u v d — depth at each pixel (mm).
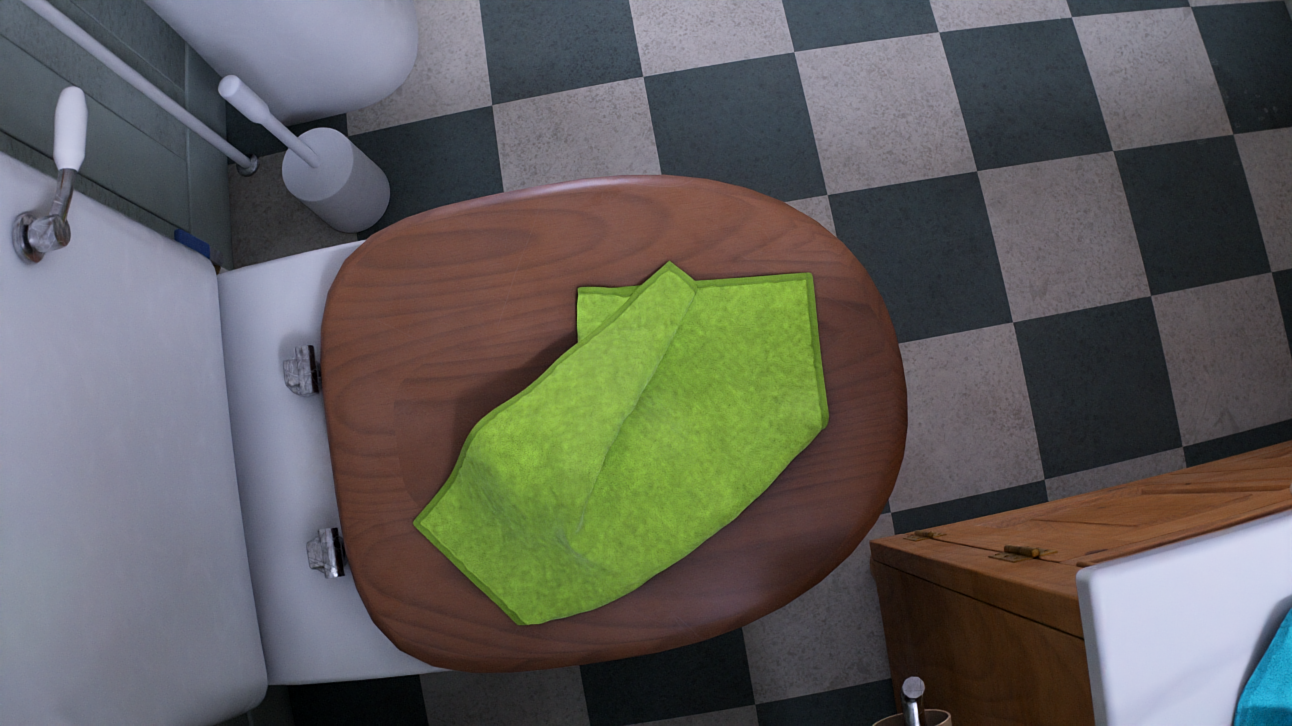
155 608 612
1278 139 1225
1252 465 879
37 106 834
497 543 740
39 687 464
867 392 751
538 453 700
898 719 545
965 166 1240
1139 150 1232
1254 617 381
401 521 751
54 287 560
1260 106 1234
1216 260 1204
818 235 775
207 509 722
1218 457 1163
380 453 760
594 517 706
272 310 834
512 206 788
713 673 1157
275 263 840
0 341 494
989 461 1180
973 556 715
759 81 1270
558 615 726
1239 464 928
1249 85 1240
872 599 1161
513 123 1277
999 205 1229
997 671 608
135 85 982
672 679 1158
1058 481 1171
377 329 776
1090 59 1255
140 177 1039
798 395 745
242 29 1055
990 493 1174
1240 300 1194
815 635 1158
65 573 517
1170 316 1196
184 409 716
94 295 609
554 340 767
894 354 760
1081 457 1174
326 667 783
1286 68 1241
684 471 722
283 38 1095
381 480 757
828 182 1245
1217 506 678
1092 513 848
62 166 536
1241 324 1188
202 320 774
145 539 620
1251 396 1173
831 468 743
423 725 1162
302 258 839
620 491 705
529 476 699
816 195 1243
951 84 1258
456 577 743
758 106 1265
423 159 1276
